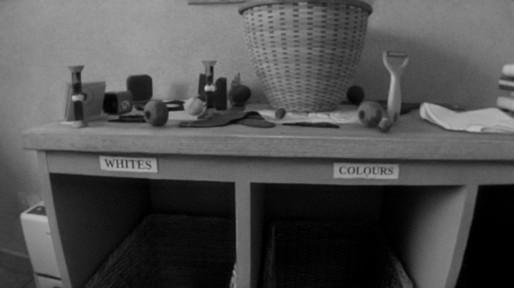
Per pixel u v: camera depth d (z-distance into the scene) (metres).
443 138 0.599
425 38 1.130
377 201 1.278
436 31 1.120
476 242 1.187
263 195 1.151
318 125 0.715
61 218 0.769
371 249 1.226
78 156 0.706
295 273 1.286
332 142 0.614
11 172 1.428
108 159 0.696
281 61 0.843
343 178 0.657
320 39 0.794
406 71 1.164
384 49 1.156
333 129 0.680
